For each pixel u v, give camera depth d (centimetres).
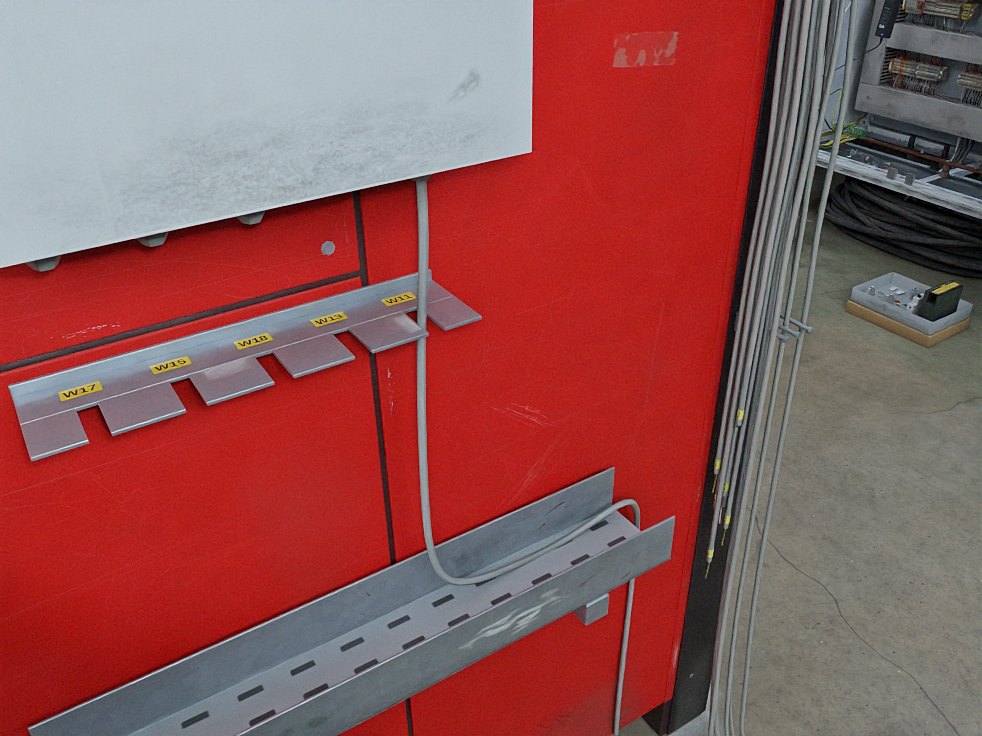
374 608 83.7
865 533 174.9
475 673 100.4
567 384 87.0
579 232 78.8
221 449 68.0
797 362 99.2
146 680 72.1
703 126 81.5
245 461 69.7
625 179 79.0
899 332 243.3
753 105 83.9
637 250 84.0
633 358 91.0
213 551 71.9
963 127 293.6
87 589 66.9
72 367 58.4
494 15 49.1
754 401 99.3
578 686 114.7
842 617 156.2
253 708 75.8
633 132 77.1
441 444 81.0
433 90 49.1
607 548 84.3
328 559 79.5
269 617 78.7
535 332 81.3
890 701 140.9
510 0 49.2
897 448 199.0
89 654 69.6
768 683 144.3
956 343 239.7
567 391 87.5
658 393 96.0
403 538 83.8
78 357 58.5
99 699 70.3
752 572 166.1
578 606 85.6
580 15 68.6
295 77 44.4
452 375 78.0
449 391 78.6
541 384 84.9
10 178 39.3
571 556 91.4
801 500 183.9
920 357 233.5
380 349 62.0
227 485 69.8
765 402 215.9
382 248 68.0
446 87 49.4
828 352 236.4
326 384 70.8
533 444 88.2
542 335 82.0
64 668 68.9
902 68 311.1
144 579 69.4
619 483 99.5
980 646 150.2
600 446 94.5
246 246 61.7
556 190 75.1
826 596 160.6
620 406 93.3
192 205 44.4
